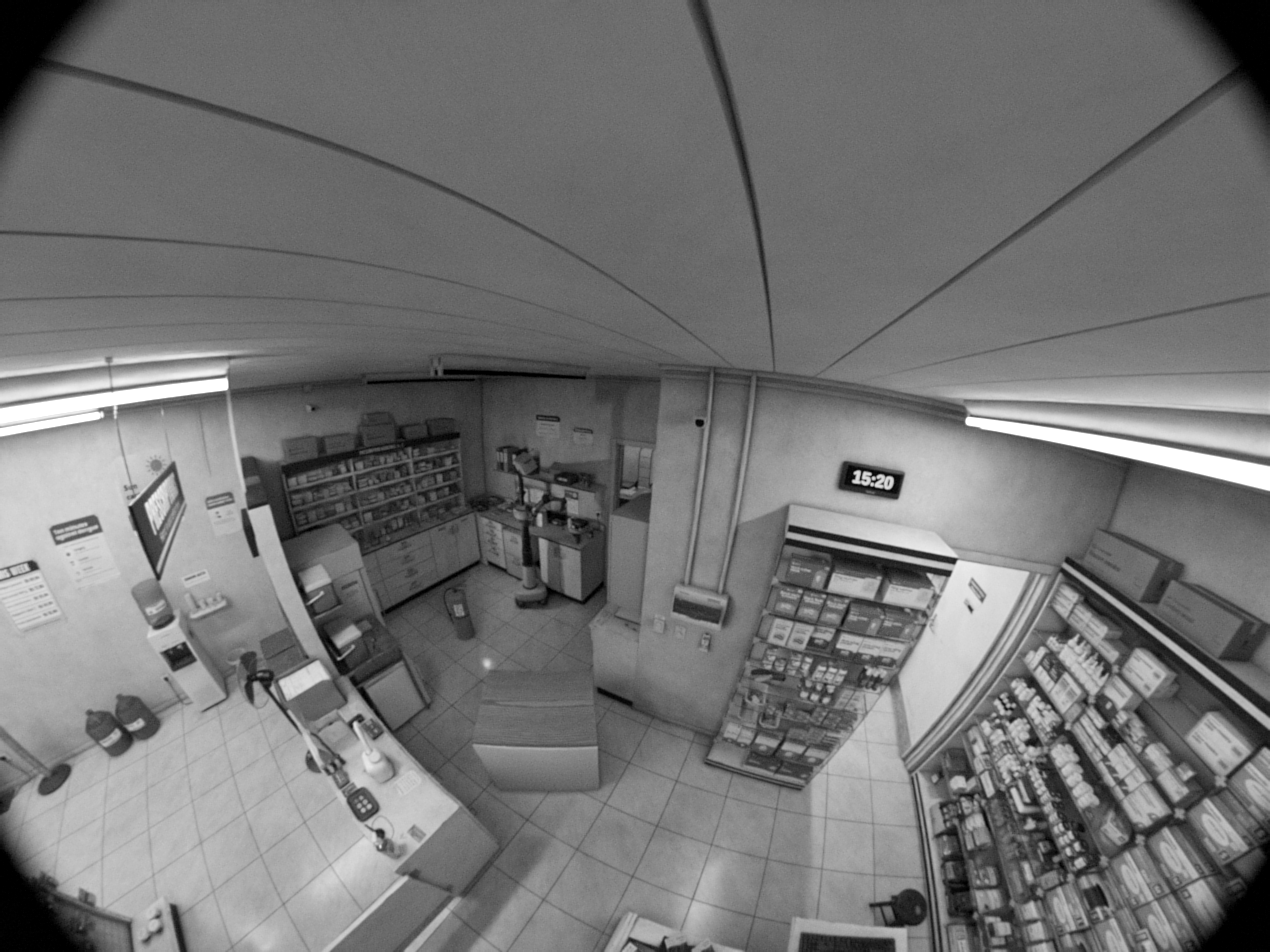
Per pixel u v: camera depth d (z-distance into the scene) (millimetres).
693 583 1943
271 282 200
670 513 1898
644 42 57
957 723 1279
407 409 3478
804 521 1340
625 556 2151
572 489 4247
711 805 1584
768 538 1683
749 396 1559
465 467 4567
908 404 1222
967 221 107
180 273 95
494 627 3338
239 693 1318
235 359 517
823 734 1456
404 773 968
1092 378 200
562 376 2063
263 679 998
